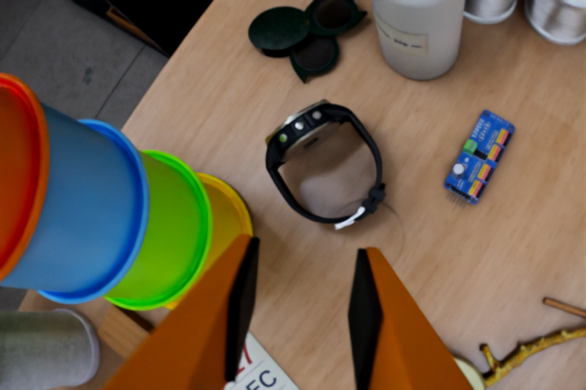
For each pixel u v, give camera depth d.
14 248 0.143
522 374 0.277
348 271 0.322
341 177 0.335
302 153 0.340
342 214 0.330
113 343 0.338
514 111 0.311
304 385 0.314
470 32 0.329
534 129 0.305
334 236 0.329
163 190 0.239
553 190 0.294
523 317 0.285
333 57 0.347
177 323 0.066
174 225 0.245
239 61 0.373
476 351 0.289
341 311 0.318
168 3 1.083
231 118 0.365
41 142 0.148
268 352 0.325
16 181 0.140
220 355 0.075
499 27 0.324
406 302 0.080
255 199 0.348
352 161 0.335
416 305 0.079
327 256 0.327
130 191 0.208
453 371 0.059
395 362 0.065
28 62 1.476
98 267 0.198
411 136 0.327
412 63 0.306
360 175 0.332
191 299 0.074
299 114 0.296
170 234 0.241
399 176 0.325
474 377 0.262
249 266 0.094
